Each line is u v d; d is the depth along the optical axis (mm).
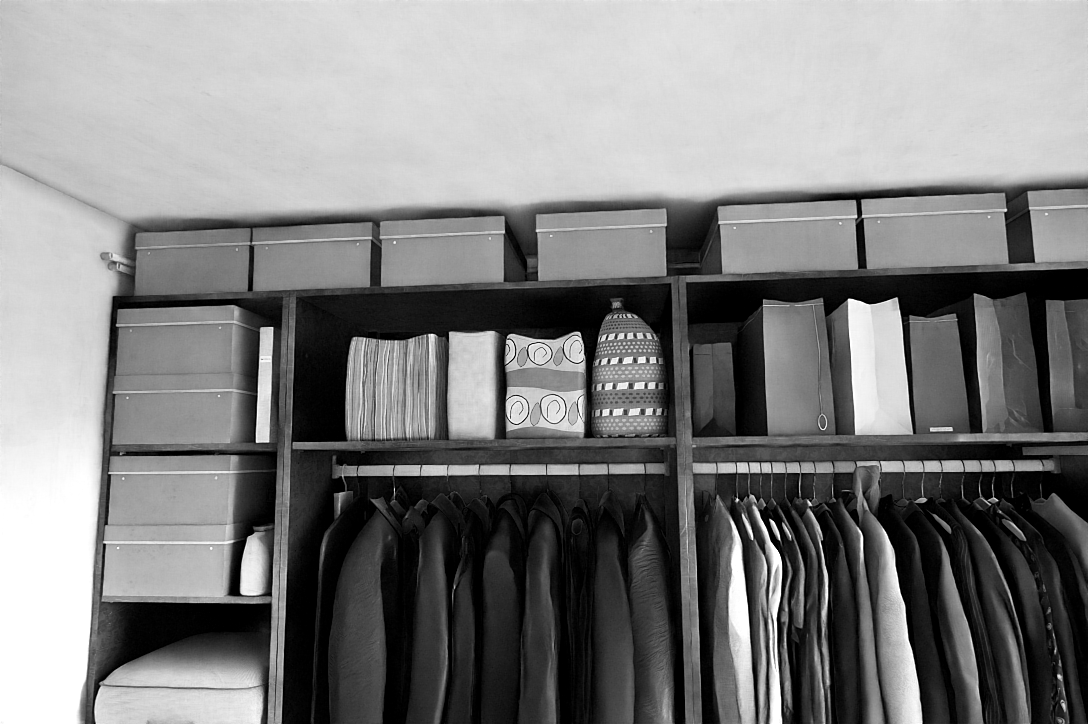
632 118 1426
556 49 1182
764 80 1286
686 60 1219
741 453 2276
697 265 2363
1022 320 1723
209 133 1473
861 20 1111
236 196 1826
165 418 1884
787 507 1933
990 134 1513
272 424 1883
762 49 1188
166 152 1561
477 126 1454
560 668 2168
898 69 1254
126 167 1639
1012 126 1477
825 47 1184
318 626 1789
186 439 1870
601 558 1762
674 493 1846
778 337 1776
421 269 1878
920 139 1534
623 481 2306
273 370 1895
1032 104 1385
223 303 1974
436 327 2367
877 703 1612
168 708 1769
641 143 1540
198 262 1951
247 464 1934
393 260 1890
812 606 1712
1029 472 2033
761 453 2270
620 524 1865
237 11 1074
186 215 1963
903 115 1424
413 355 1873
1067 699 1593
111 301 1953
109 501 1874
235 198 1839
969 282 1817
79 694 1806
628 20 1105
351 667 1728
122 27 1110
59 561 1752
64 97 1322
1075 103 1382
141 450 1896
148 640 2037
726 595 1740
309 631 1927
